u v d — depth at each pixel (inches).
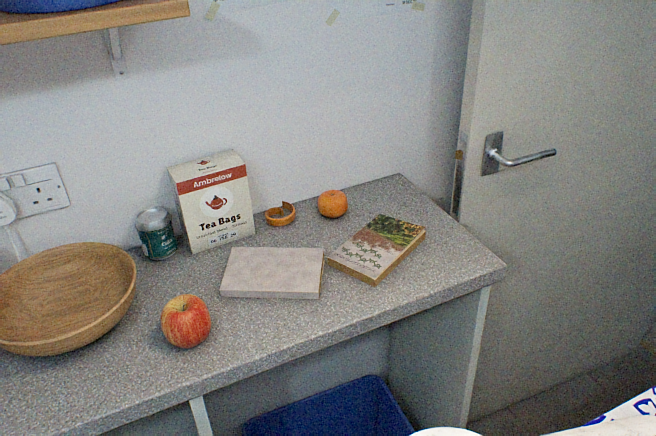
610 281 63.71
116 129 37.29
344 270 38.81
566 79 44.06
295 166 45.06
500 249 52.39
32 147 35.60
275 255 39.16
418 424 60.66
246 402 57.96
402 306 36.33
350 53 41.83
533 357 66.07
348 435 64.56
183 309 33.28
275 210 45.10
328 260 39.44
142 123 37.84
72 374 32.47
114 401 30.78
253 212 45.67
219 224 41.17
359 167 47.97
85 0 25.59
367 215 44.63
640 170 54.51
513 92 42.58
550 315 62.45
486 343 60.26
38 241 39.06
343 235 42.56
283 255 39.12
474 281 38.32
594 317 66.77
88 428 30.11
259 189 44.74
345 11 39.86
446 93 47.81
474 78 40.76
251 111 40.84
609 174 52.88
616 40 43.95
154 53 35.78
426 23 43.30
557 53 42.24
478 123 42.85
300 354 34.46
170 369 32.48
